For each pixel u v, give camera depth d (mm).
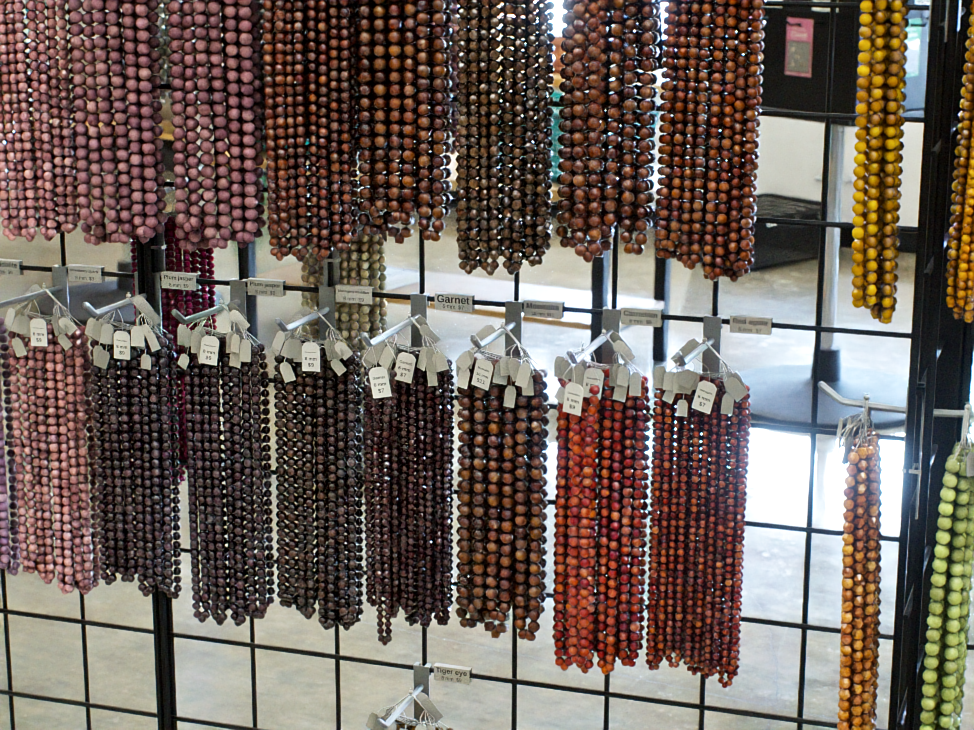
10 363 1598
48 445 1618
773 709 2808
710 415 1431
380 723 1492
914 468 1412
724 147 1370
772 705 2821
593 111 1332
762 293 5358
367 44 1450
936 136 1287
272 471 1586
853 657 1289
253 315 4858
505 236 1439
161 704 1667
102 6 1475
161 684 1663
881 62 1203
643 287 5426
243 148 1488
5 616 1709
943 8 1328
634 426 1457
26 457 1620
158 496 1579
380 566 1472
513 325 1481
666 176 1406
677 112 1379
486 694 2856
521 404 1457
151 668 2943
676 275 5575
